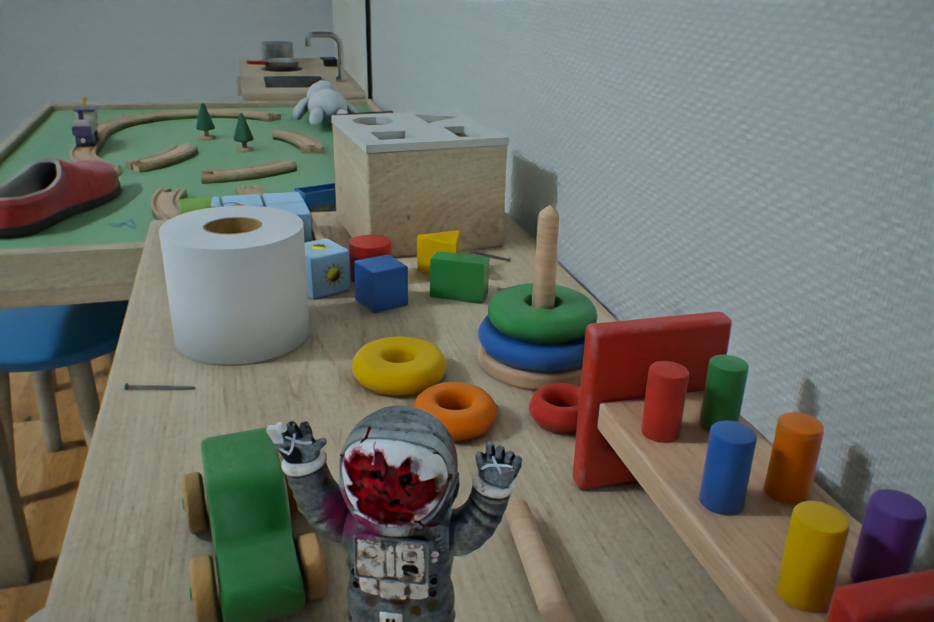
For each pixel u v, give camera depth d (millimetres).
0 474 1105
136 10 2518
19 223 1053
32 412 1606
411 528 308
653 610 412
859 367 466
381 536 315
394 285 734
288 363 641
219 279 606
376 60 1985
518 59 983
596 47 768
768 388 551
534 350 602
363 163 823
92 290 1017
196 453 526
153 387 597
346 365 641
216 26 2594
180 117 1778
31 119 1659
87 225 1115
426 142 826
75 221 1129
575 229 854
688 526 384
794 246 512
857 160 454
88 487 492
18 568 1170
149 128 1686
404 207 845
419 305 752
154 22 2543
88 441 1298
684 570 440
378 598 333
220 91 2674
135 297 751
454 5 1245
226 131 1685
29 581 1184
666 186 661
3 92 2513
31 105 2547
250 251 603
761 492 399
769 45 520
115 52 2549
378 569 320
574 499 493
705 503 386
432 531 320
